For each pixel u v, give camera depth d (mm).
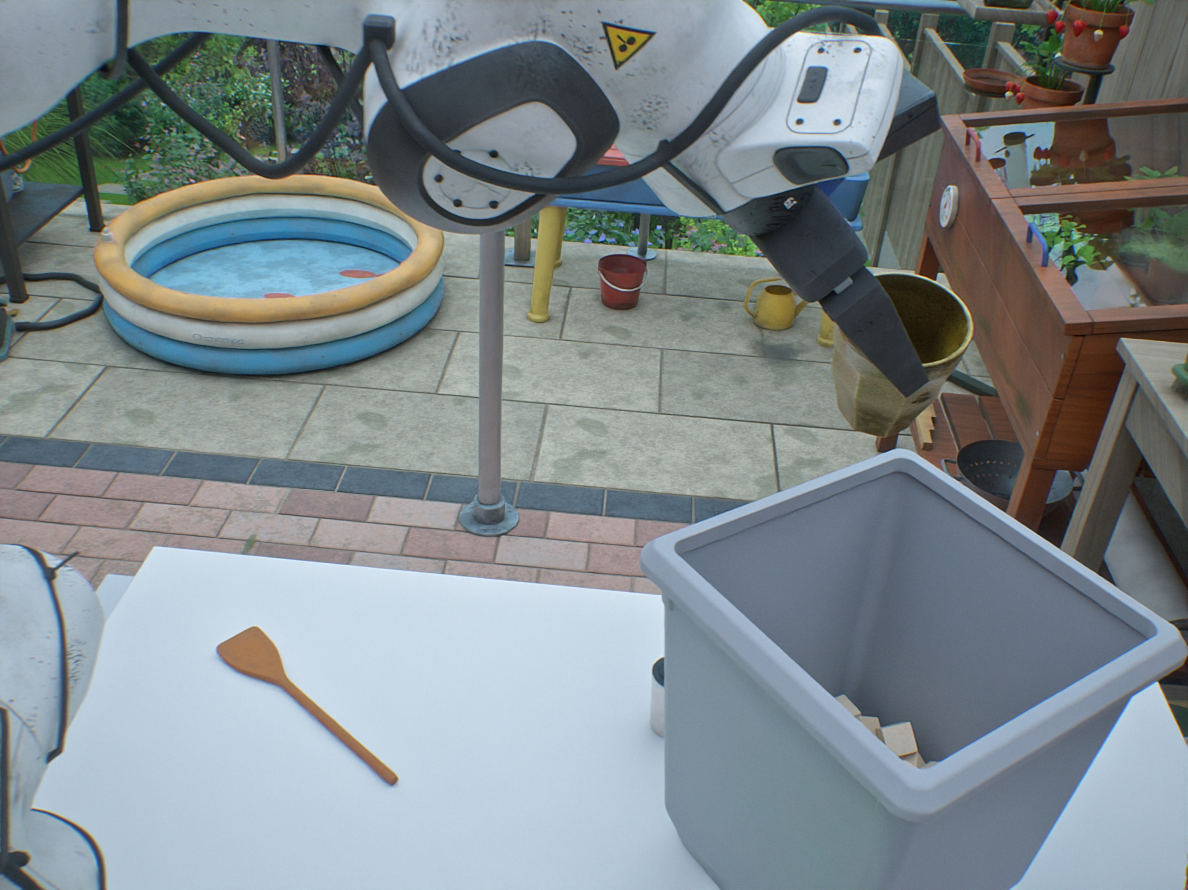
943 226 2437
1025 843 848
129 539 2488
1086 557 1804
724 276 3810
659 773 1027
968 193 2319
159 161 6330
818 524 910
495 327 2335
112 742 1017
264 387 3049
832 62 511
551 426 2971
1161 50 2915
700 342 3407
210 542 2494
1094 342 1705
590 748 1046
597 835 966
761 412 3092
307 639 1142
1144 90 3004
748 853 845
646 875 936
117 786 977
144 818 952
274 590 1200
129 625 1143
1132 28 3110
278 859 927
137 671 1091
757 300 3504
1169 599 2089
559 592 1225
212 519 2561
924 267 2673
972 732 933
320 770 1006
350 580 1221
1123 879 959
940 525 917
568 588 1231
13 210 3552
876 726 994
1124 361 1640
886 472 926
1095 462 1747
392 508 2637
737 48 495
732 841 861
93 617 657
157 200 3517
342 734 1030
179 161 6348
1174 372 1516
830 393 3201
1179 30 2822
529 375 3183
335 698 1078
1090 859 974
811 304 3674
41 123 9992
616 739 1057
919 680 971
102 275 3116
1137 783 1048
